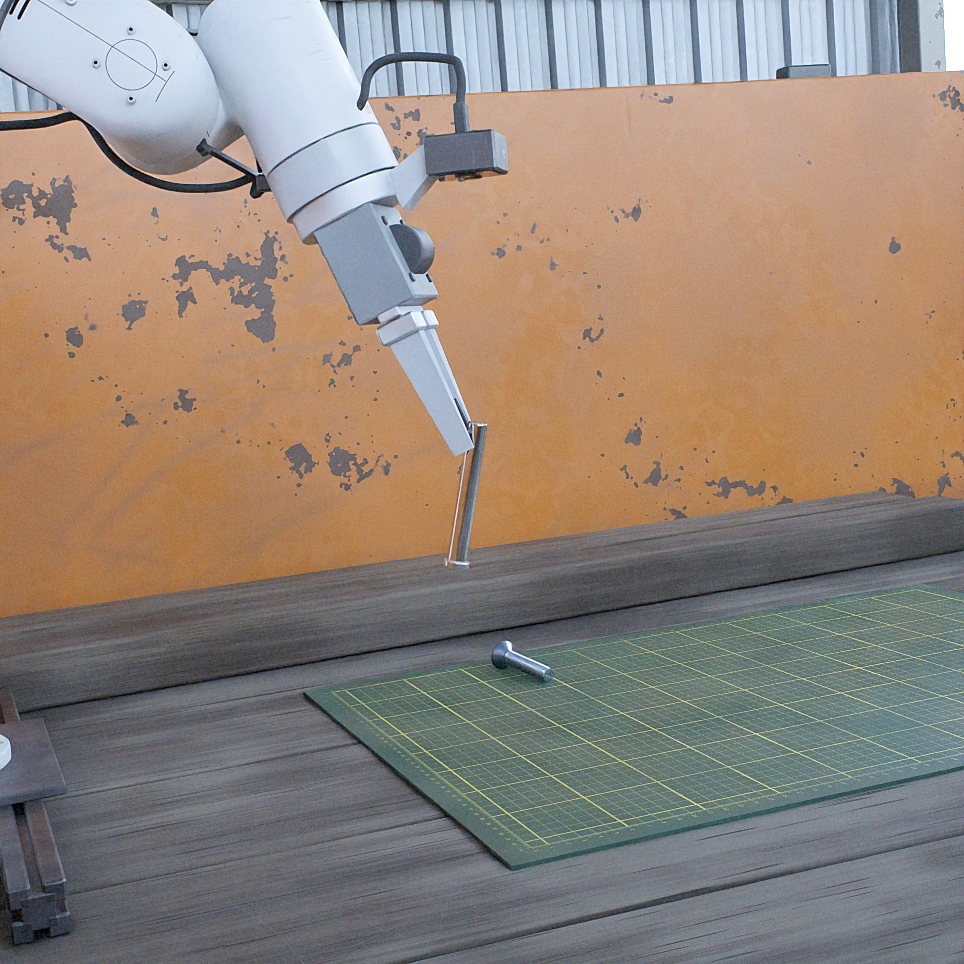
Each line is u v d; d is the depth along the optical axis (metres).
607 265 1.752
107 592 1.597
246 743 1.142
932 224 1.890
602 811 0.925
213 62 0.926
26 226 1.540
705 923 0.763
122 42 0.851
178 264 1.593
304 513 1.659
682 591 1.506
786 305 1.833
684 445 1.804
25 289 1.545
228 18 0.905
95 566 1.591
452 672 1.288
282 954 0.769
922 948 0.717
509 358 1.722
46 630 1.399
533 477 1.744
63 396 1.566
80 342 1.567
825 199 1.838
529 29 5.647
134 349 1.585
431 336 0.950
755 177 1.805
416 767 1.041
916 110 1.869
